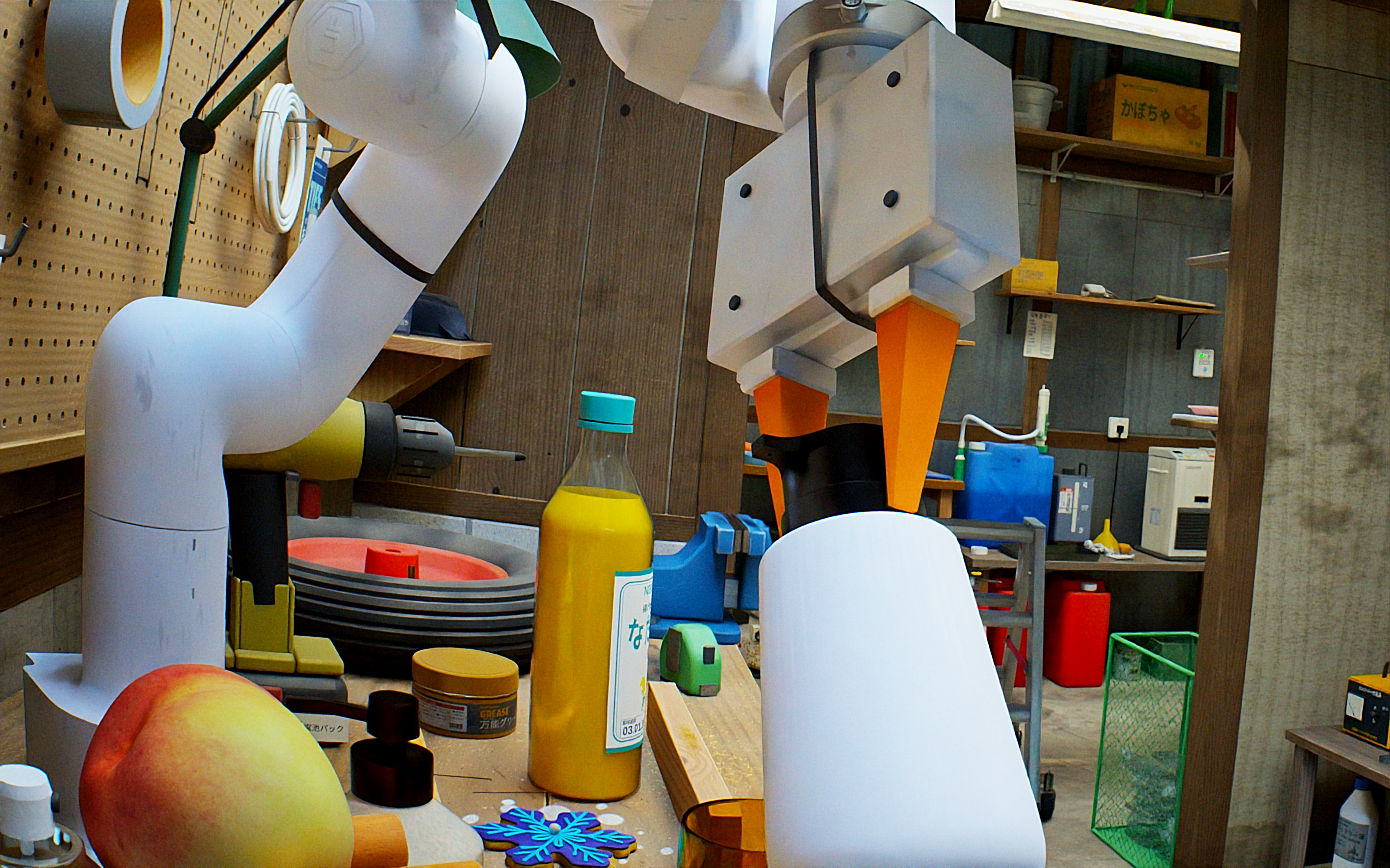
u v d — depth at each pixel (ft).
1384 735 7.425
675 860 2.174
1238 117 9.090
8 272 1.950
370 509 6.645
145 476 1.610
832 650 1.114
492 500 6.897
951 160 1.399
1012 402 16.919
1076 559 15.135
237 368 1.797
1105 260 17.643
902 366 1.324
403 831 1.106
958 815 0.999
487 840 2.043
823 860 0.975
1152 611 17.123
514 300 7.123
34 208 2.058
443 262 7.012
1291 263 8.813
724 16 1.843
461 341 6.077
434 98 1.826
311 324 2.049
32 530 2.252
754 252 1.585
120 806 0.775
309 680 2.375
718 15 1.763
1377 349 8.952
